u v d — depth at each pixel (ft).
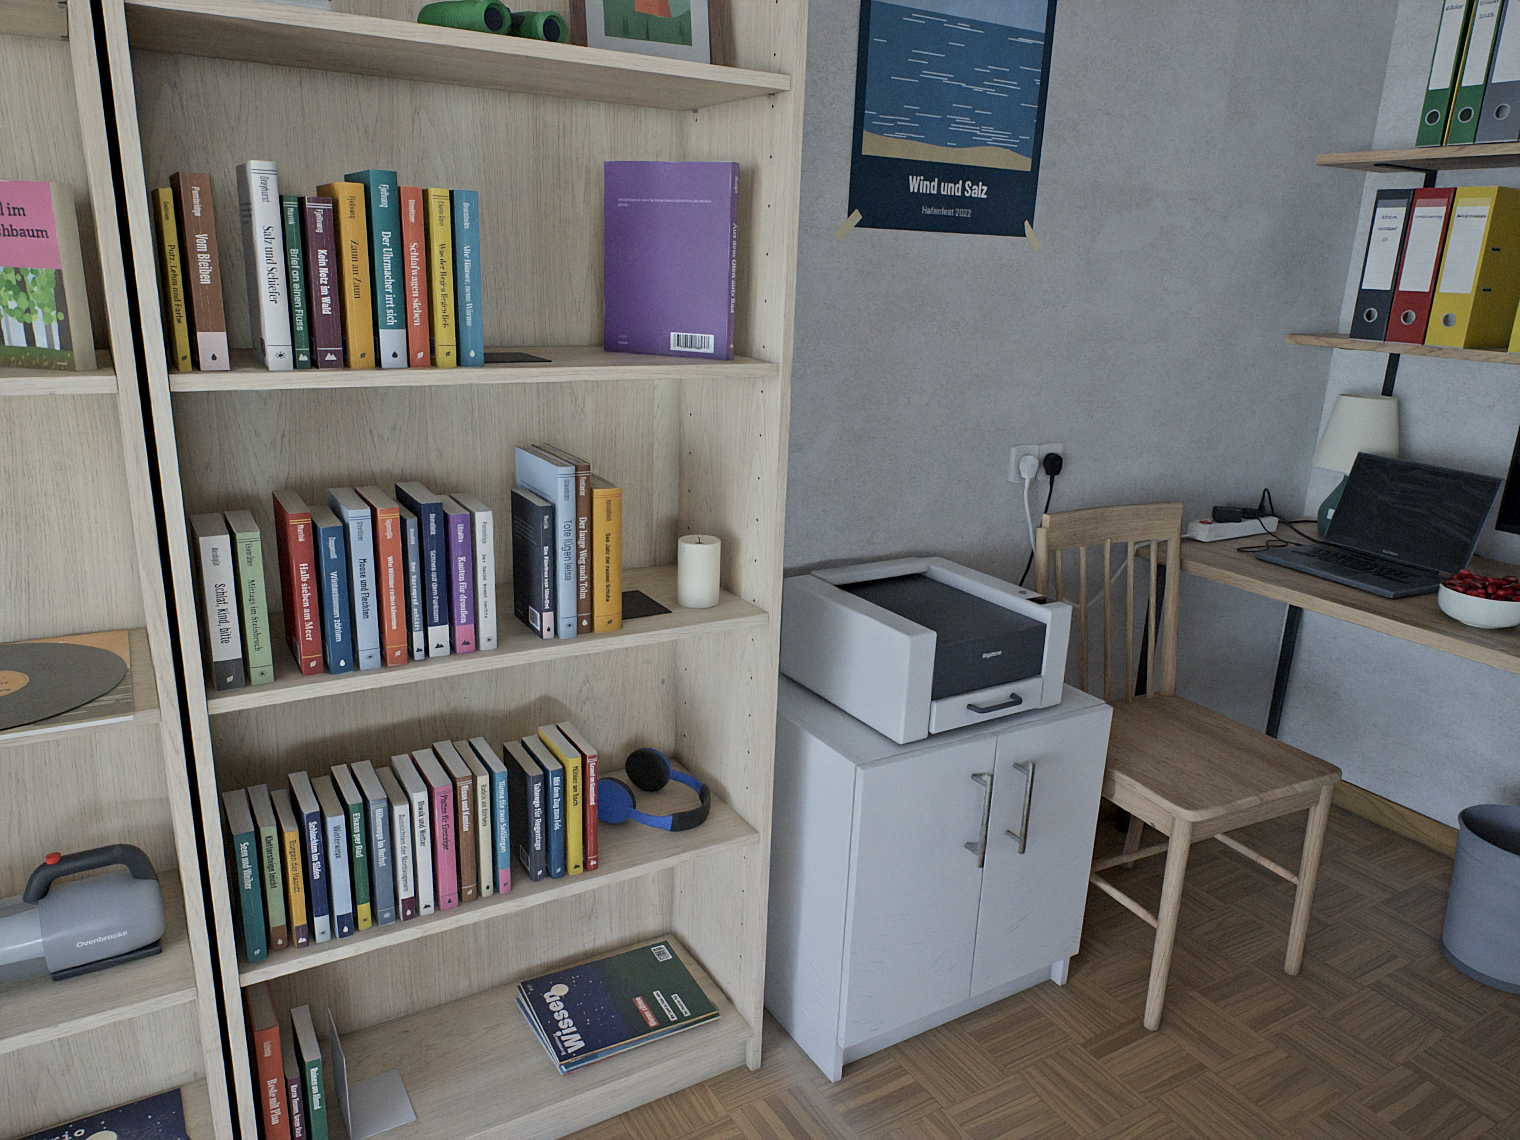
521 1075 5.628
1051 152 6.931
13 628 4.572
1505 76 6.920
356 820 4.620
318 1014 5.763
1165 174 7.506
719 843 5.581
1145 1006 6.786
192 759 4.403
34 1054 5.071
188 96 4.396
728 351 5.021
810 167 6.067
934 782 5.736
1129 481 8.160
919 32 6.183
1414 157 7.494
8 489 4.433
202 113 4.436
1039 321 7.262
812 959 6.086
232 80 4.459
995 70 6.519
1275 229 8.260
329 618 4.314
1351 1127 5.881
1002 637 5.890
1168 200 7.587
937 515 7.250
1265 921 7.731
